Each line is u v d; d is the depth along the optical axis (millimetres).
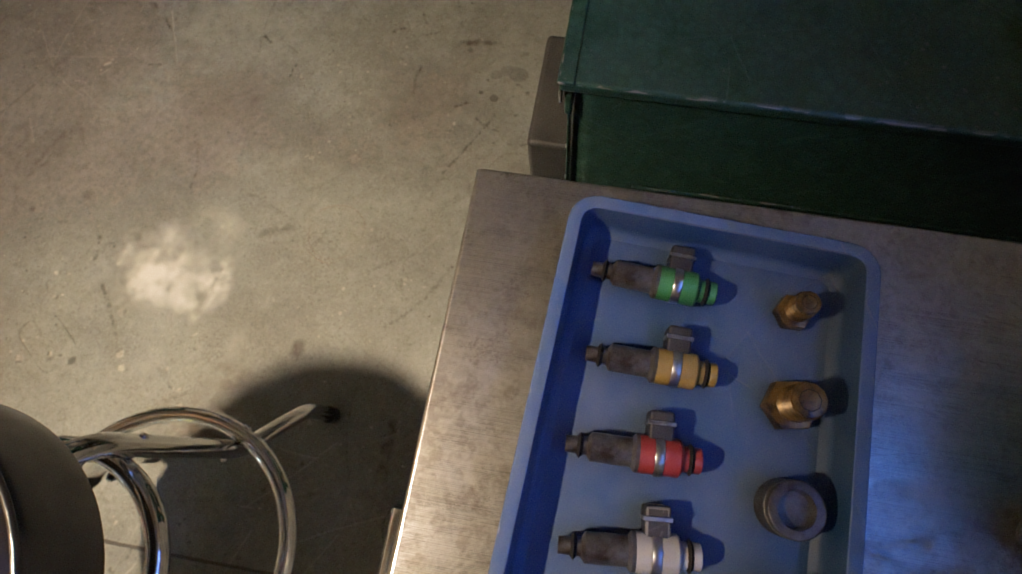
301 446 1231
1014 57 422
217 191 1411
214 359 1291
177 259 1363
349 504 1195
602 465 345
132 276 1354
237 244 1369
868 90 418
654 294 359
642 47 434
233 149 1444
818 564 324
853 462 318
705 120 453
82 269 1363
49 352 1307
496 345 372
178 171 1430
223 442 903
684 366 340
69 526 530
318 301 1323
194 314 1323
